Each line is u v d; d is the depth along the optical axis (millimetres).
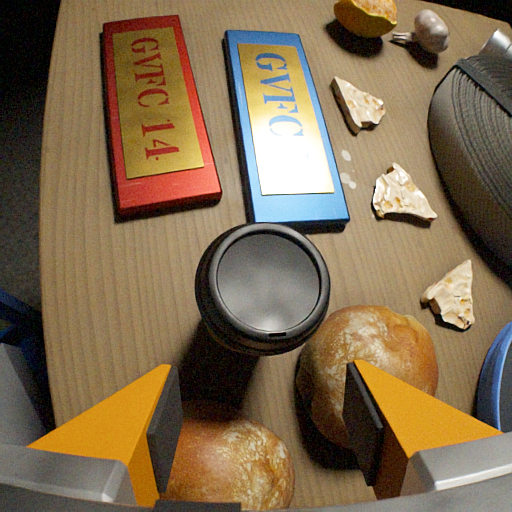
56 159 292
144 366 253
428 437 70
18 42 1285
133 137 296
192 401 231
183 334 265
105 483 55
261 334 166
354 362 109
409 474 61
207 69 352
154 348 258
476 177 312
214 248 179
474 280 325
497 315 318
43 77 1244
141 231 285
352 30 392
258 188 302
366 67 395
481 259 335
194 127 309
